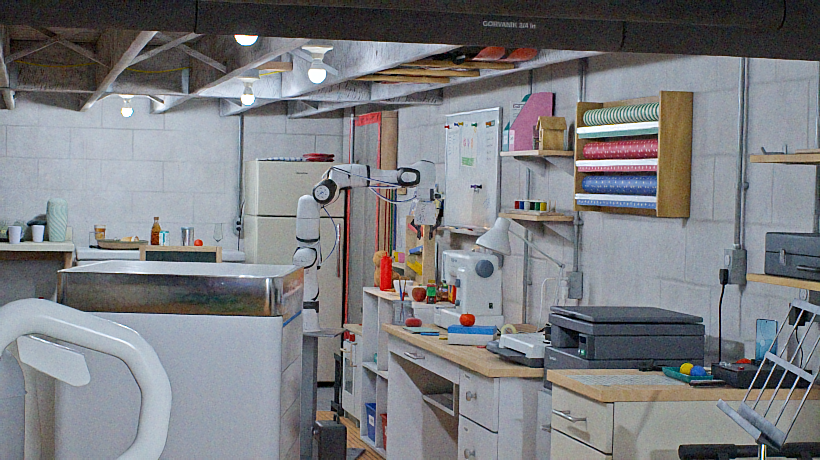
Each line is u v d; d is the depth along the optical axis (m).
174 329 5.005
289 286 5.227
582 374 4.369
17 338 1.307
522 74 6.889
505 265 7.089
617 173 5.755
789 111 4.452
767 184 4.579
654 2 1.648
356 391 8.487
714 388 4.125
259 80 8.007
